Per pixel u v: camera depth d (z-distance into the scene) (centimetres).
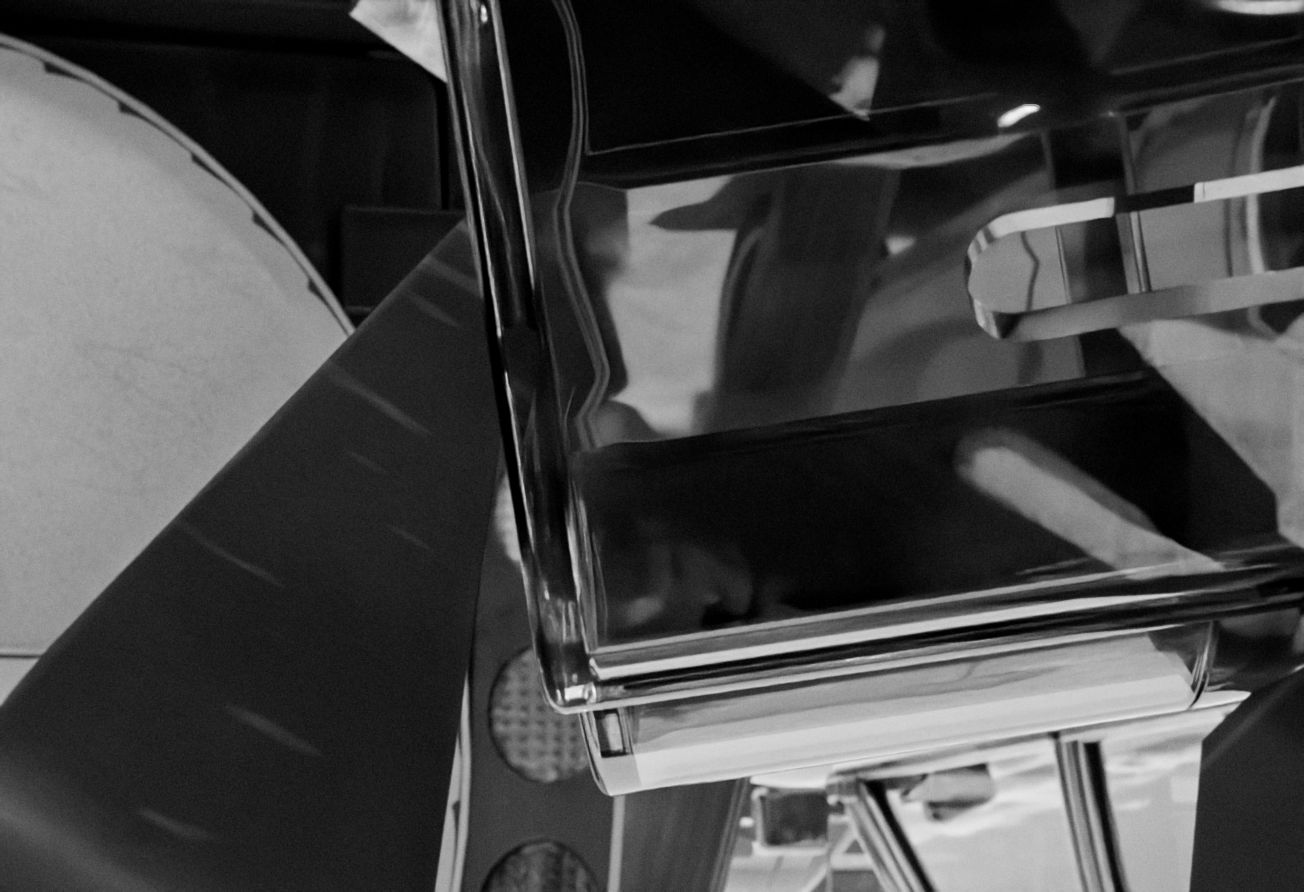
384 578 14.1
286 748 13.0
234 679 13.1
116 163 184.2
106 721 12.5
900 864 539.7
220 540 13.6
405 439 14.8
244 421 184.9
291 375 185.8
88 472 182.2
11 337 181.7
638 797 251.9
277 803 12.7
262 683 13.1
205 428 184.2
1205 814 19.1
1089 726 452.7
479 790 216.0
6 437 181.1
